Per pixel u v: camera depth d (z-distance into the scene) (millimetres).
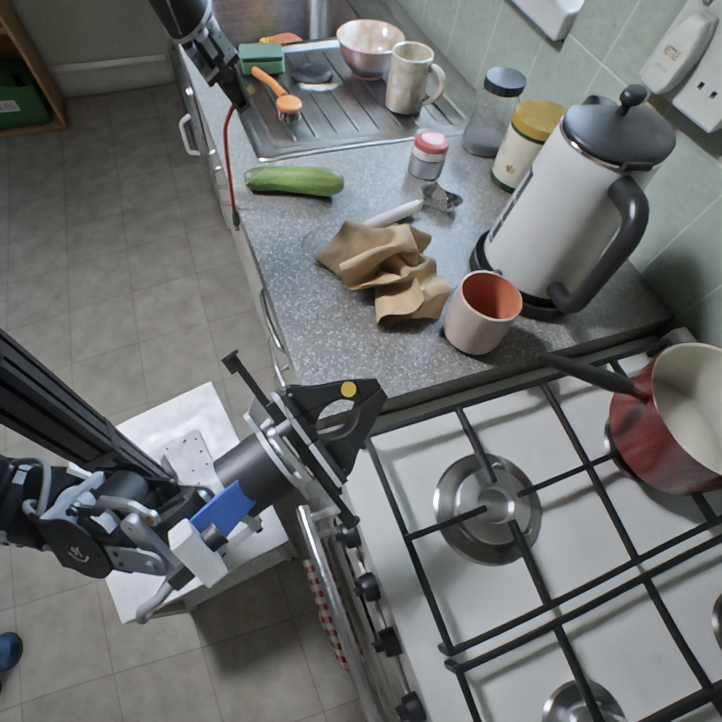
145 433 911
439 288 499
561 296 462
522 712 388
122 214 1843
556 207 401
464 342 479
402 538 455
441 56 824
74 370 1499
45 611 1171
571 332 527
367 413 309
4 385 352
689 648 380
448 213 606
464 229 593
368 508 466
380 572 440
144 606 225
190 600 1086
